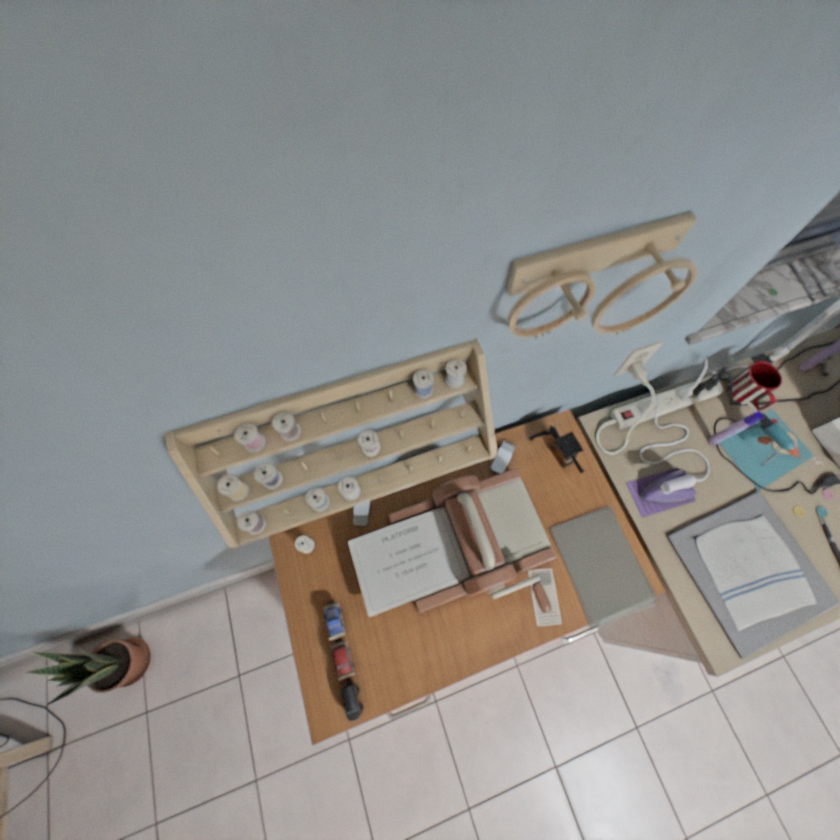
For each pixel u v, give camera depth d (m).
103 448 0.613
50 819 1.425
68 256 0.355
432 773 1.497
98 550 0.949
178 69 0.274
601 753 1.531
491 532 0.925
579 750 1.533
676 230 0.603
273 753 1.509
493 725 1.556
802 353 1.323
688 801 1.483
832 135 0.567
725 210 0.635
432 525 0.993
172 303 0.433
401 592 0.935
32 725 1.524
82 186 0.313
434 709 1.571
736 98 0.455
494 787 1.486
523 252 0.556
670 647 1.149
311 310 0.513
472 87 0.349
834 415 1.242
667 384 1.421
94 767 1.482
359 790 1.474
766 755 1.540
